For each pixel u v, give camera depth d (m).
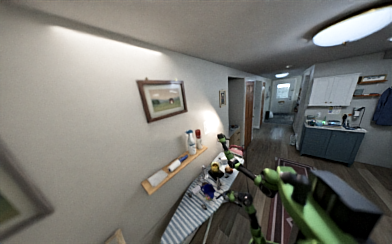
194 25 0.546
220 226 1.392
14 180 0.362
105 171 0.572
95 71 0.500
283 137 3.535
